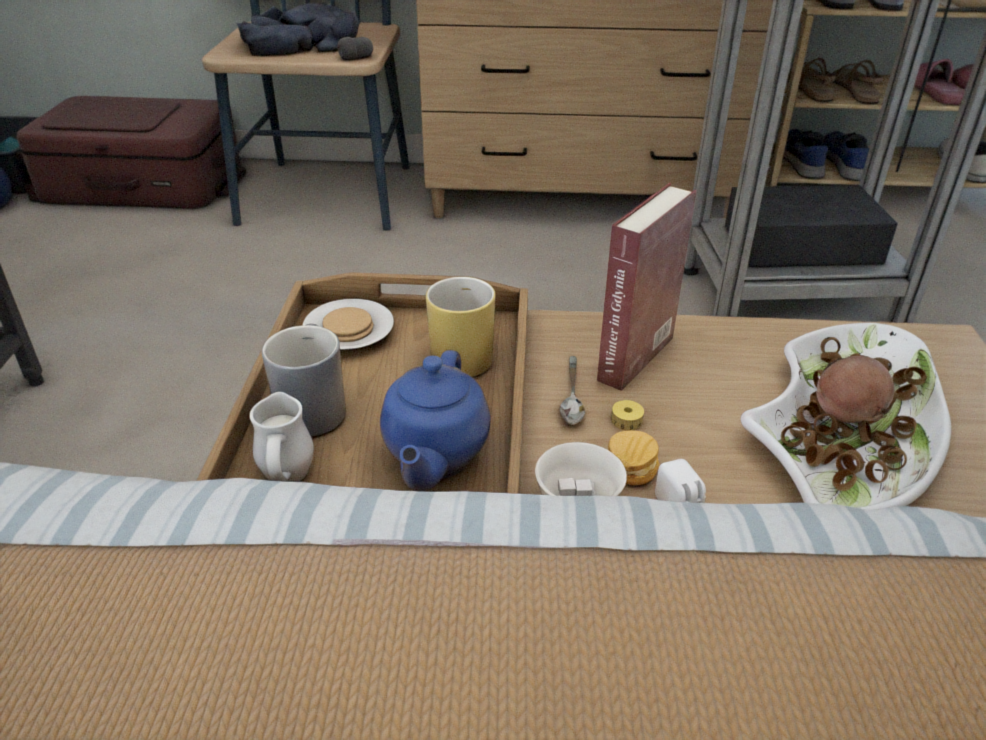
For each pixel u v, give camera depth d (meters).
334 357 0.848
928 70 1.482
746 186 1.632
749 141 1.603
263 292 2.011
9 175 2.431
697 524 0.580
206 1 2.419
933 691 0.444
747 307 1.962
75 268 2.103
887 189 2.512
